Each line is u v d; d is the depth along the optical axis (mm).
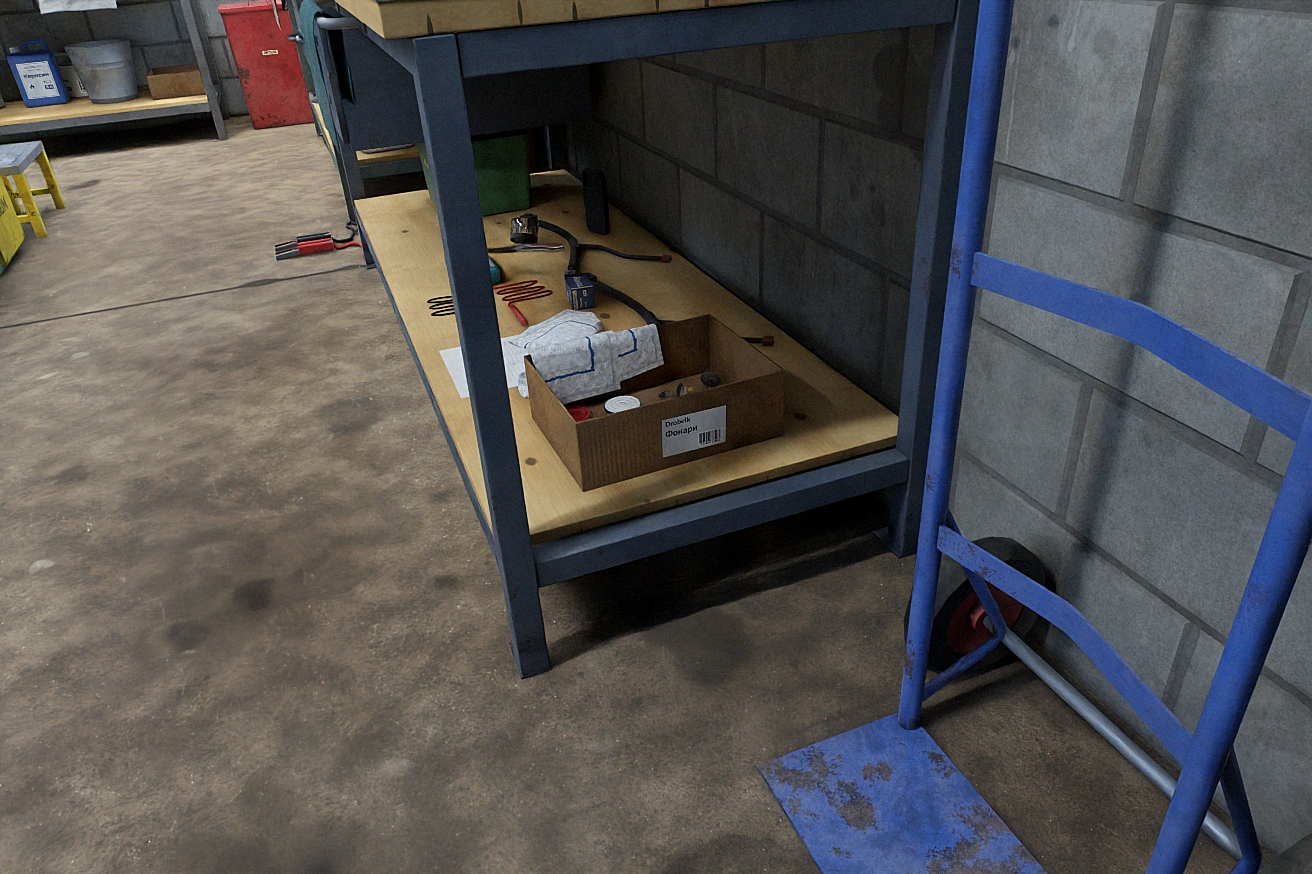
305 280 2663
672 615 1329
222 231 3139
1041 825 1003
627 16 896
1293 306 804
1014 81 1042
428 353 1689
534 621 1196
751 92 1637
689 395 1260
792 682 1204
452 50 848
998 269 796
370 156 3124
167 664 1296
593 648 1279
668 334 1483
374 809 1066
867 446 1337
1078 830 995
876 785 1053
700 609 1337
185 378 2122
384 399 1976
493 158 2360
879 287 1393
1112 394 1018
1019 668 1204
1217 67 814
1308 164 760
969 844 982
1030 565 1129
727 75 1701
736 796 1056
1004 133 1075
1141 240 931
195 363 2193
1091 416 1049
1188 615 990
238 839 1041
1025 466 1177
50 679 1282
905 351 1273
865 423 1383
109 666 1298
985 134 761
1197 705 1003
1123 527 1043
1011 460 1200
